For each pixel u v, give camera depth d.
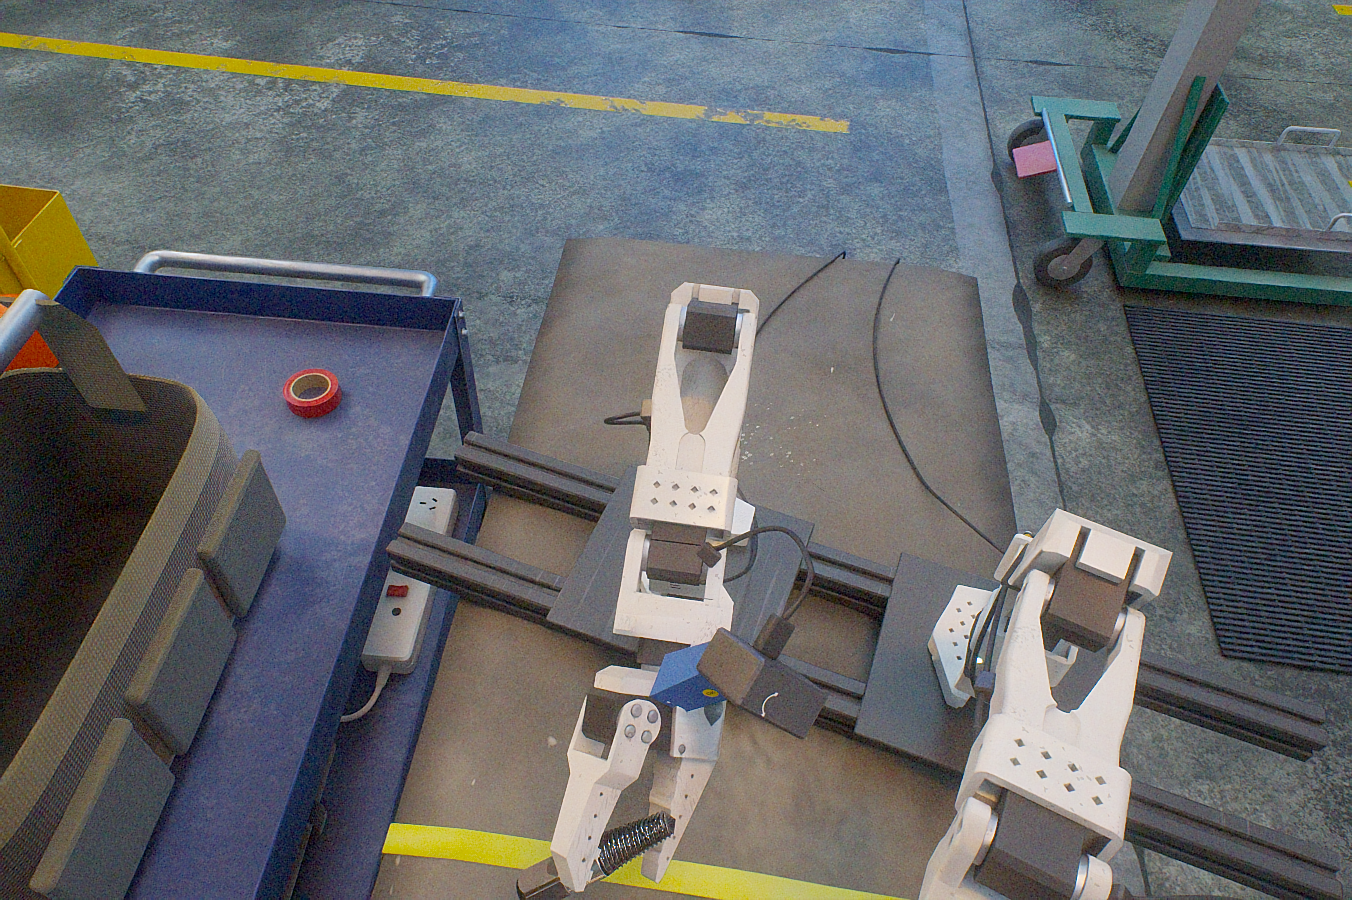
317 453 1.002
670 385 0.525
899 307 0.981
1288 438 1.932
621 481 0.771
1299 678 1.589
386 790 1.065
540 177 2.440
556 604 0.694
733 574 0.717
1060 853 0.341
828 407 0.887
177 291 1.116
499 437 1.860
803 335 0.947
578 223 2.320
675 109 2.680
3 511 0.849
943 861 0.357
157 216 2.266
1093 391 2.010
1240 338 2.121
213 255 1.155
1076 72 2.902
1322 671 1.599
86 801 0.637
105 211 2.269
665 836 0.466
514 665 0.702
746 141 2.589
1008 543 0.801
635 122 2.629
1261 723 0.665
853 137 2.623
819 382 0.908
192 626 0.750
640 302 0.972
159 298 1.126
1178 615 1.657
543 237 2.279
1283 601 1.677
